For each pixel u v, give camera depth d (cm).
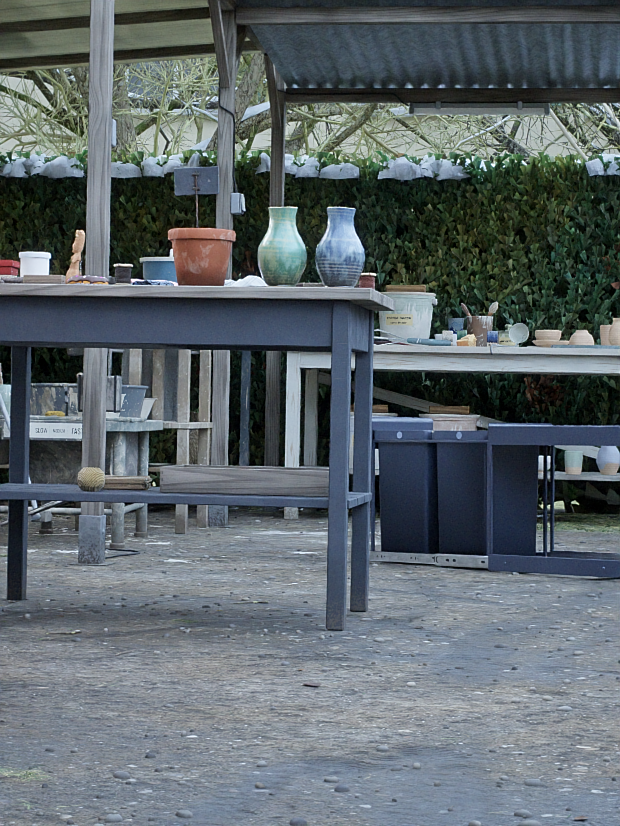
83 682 379.9
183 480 494.8
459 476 665.5
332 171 1008.0
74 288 480.5
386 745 316.4
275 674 396.6
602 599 567.1
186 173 486.2
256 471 491.8
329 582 475.5
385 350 915.7
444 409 944.2
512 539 668.9
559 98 972.6
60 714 340.9
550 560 639.2
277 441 991.6
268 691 373.0
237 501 480.4
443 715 348.4
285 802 269.6
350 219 480.9
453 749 314.0
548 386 995.4
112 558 678.1
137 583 587.5
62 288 480.9
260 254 480.4
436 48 913.8
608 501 1008.9
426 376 1021.1
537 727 337.3
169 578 606.2
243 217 1013.0
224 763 297.8
